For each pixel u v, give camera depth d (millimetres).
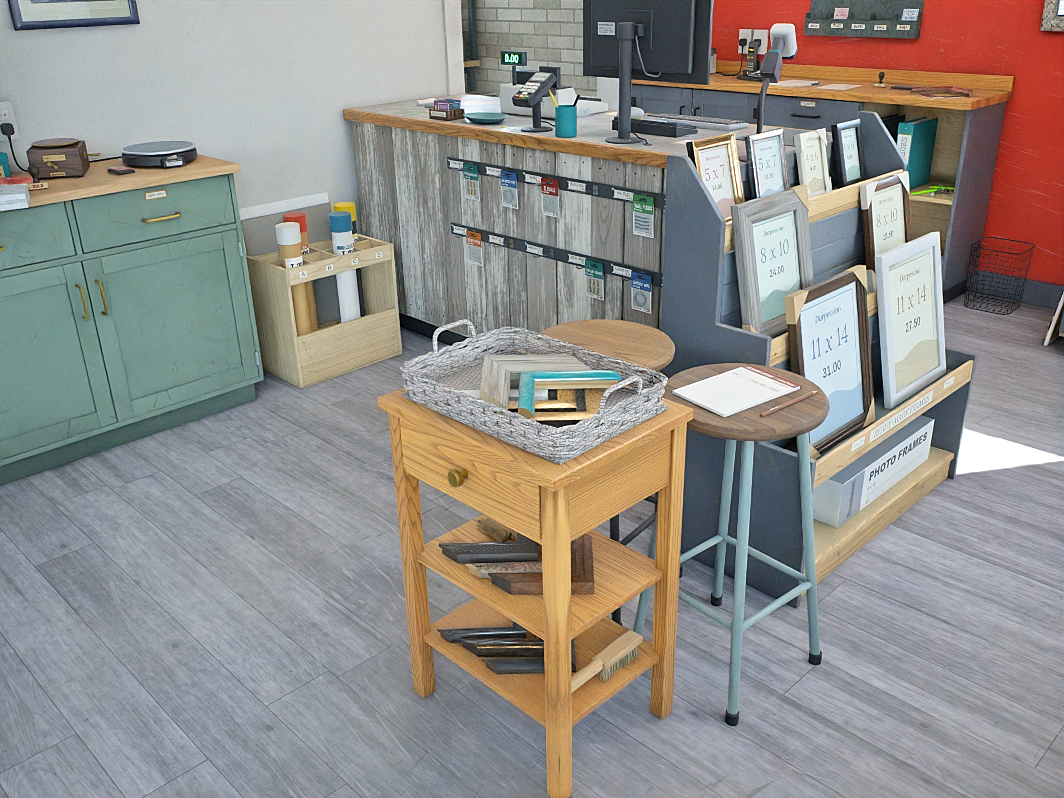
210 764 1878
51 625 2295
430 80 4131
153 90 3320
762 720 1953
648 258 2965
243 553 2562
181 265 3105
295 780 1835
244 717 1995
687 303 2239
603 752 1883
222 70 3472
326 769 1859
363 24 3825
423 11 4007
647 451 1658
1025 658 2107
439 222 3664
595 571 1827
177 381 3210
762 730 1927
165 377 3175
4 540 2649
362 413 3361
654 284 2969
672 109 4860
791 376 1938
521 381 1681
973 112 3861
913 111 4353
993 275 4102
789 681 2057
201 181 3067
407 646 2193
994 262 4320
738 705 1994
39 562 2545
